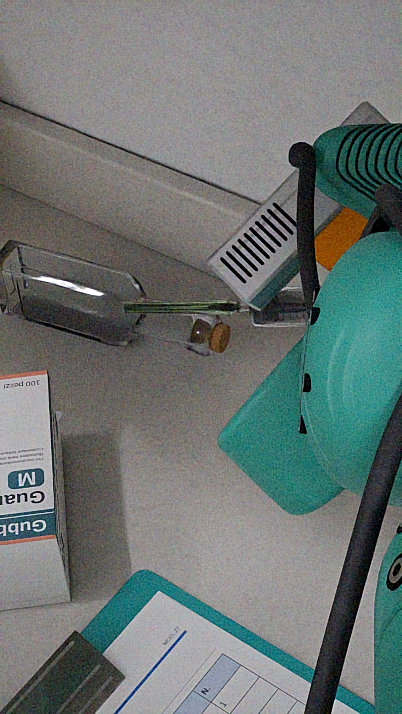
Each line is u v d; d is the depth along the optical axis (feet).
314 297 1.132
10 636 2.514
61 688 2.375
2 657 2.484
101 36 2.968
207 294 3.126
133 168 3.097
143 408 2.891
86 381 2.955
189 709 2.375
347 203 1.608
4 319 3.105
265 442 1.755
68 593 2.539
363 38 2.537
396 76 2.549
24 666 2.468
